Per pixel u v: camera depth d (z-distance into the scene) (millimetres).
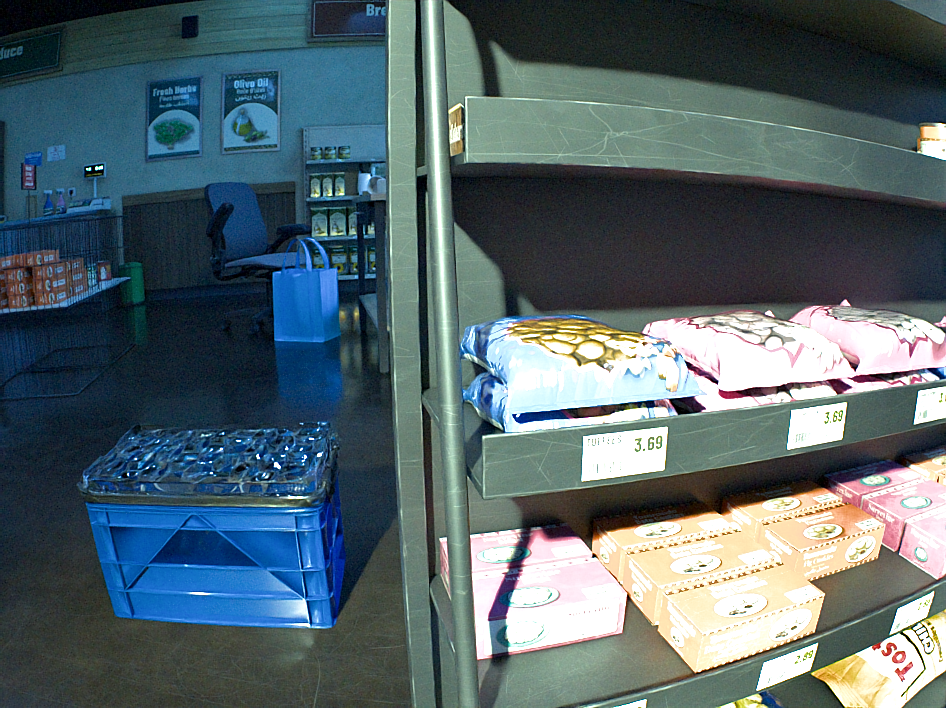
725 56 662
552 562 651
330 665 1077
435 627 725
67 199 5593
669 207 683
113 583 1154
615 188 666
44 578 1251
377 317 3043
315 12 5755
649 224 682
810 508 724
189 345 3832
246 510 1125
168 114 5672
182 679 995
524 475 428
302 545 1158
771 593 555
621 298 692
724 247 708
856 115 718
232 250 4239
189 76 5633
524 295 667
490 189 637
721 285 717
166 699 936
